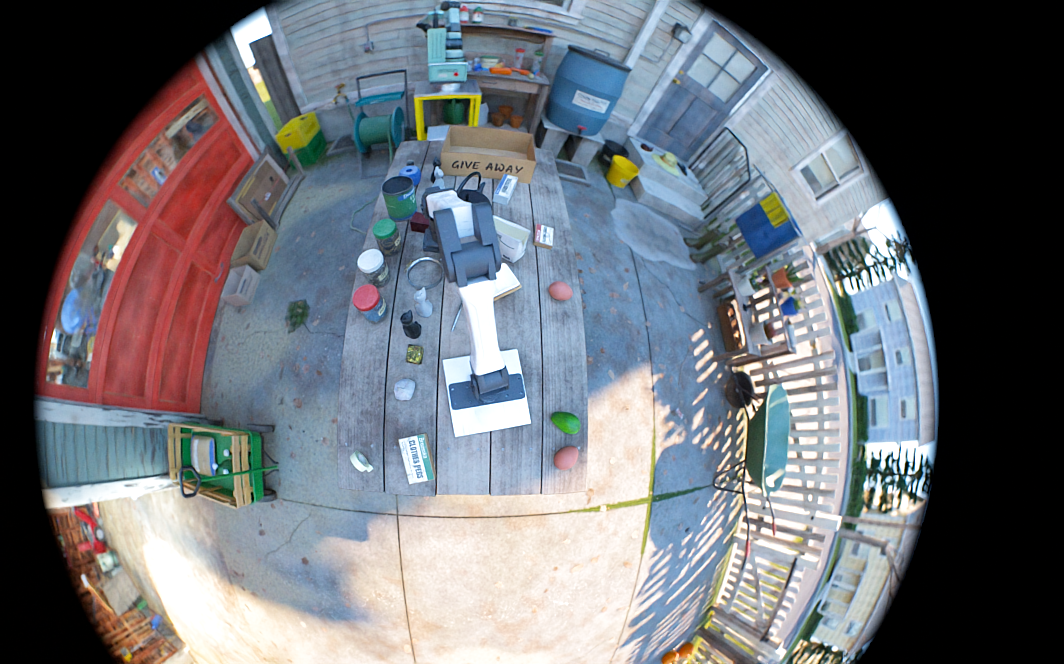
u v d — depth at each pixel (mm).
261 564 1246
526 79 912
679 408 1666
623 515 1551
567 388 741
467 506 1460
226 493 1015
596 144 1488
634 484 1577
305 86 725
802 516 927
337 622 1276
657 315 1714
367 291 592
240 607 1138
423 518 1428
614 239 1741
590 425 1575
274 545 1285
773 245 1025
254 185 1069
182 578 1013
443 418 699
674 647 1504
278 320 1420
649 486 1588
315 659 1185
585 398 744
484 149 802
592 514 1530
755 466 1214
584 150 1596
